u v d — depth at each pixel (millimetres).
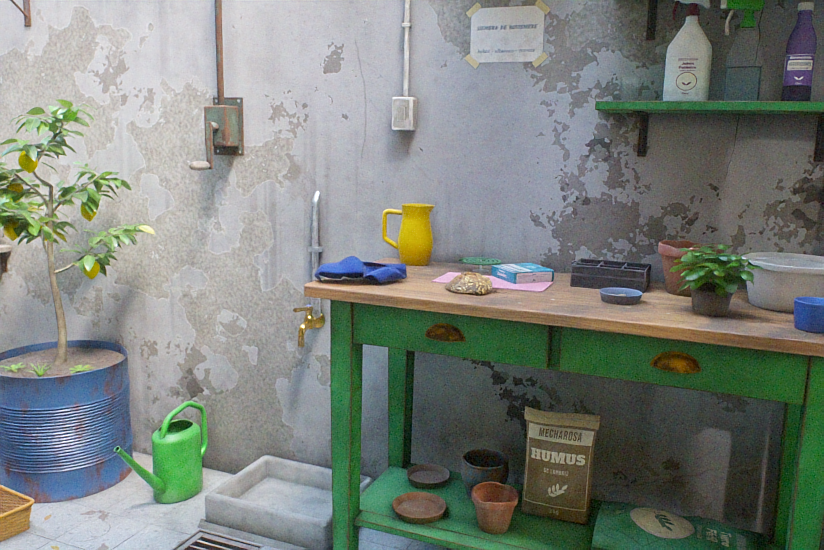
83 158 2790
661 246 1862
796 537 1568
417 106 2241
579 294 1850
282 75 2403
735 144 1921
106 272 2620
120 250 2793
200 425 2780
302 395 2578
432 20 2180
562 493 2005
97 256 2672
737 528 1932
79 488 2549
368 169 2339
